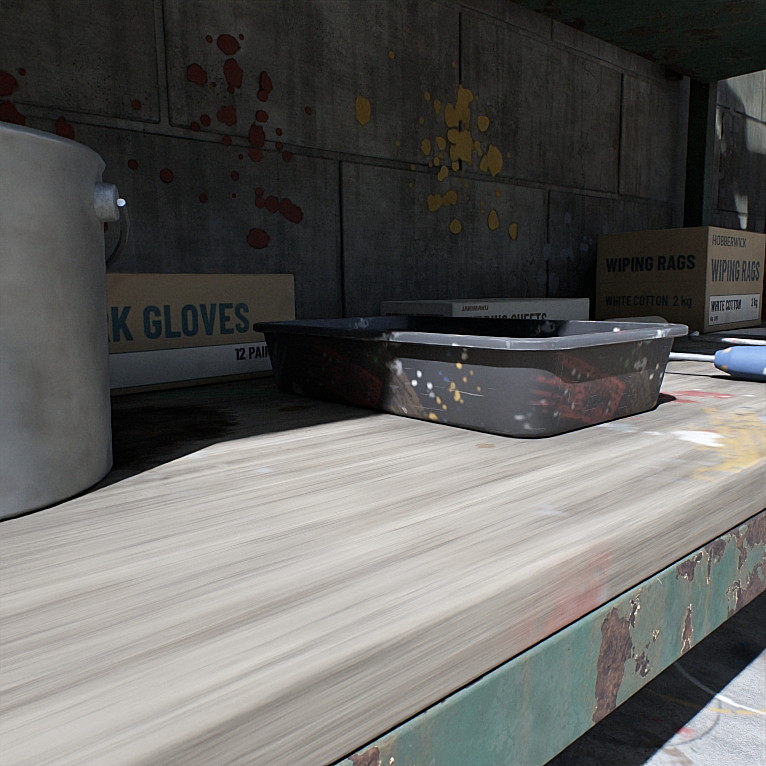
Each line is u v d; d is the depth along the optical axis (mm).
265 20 765
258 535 211
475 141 1011
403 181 926
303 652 143
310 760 139
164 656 142
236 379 562
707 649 561
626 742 448
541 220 1139
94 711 124
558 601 195
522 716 189
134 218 690
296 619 157
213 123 736
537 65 1093
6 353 222
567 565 196
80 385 252
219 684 132
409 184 932
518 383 328
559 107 1143
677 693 501
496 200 1058
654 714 477
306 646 145
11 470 227
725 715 475
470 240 1027
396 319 593
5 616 160
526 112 1087
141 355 499
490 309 752
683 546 247
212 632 152
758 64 1223
